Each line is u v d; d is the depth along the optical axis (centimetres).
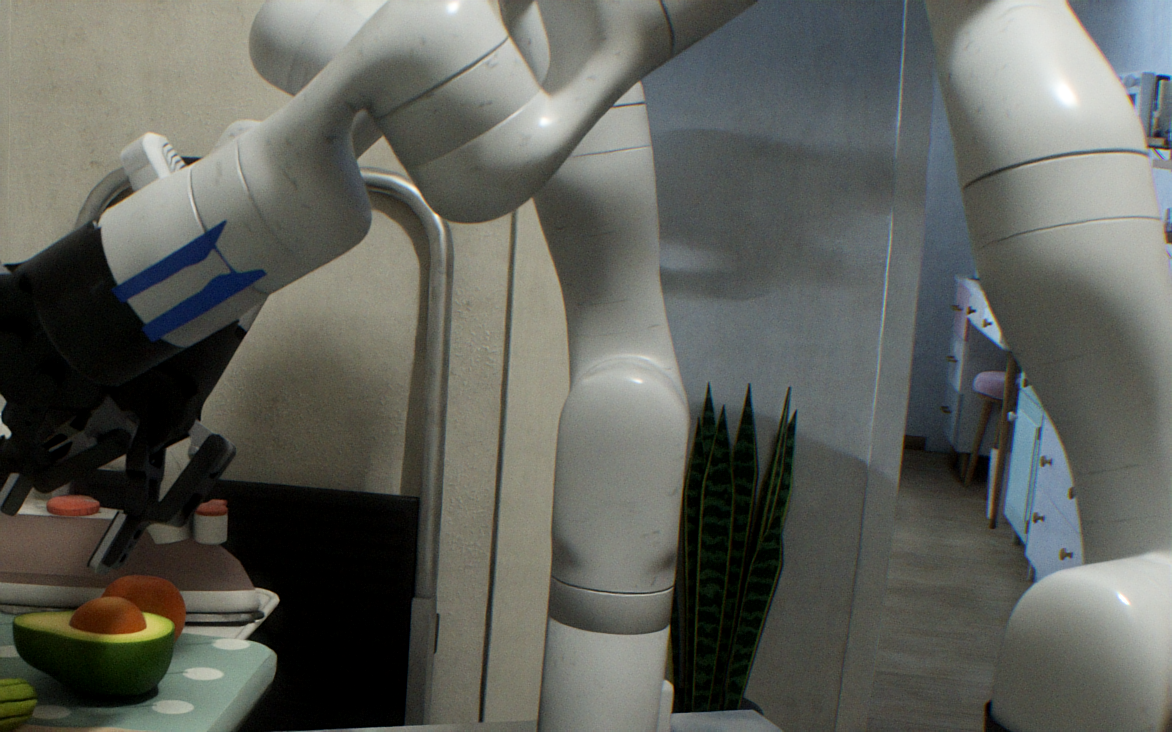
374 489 177.6
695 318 328.4
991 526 576.0
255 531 176.2
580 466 125.7
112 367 84.7
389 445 175.8
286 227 78.0
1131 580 72.3
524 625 175.2
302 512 174.8
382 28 72.9
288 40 100.8
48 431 106.8
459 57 72.3
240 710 123.6
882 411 320.8
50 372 87.4
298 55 101.0
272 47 101.5
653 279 126.9
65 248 83.7
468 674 180.1
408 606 172.6
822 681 340.6
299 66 101.3
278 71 102.4
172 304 81.4
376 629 173.6
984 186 75.1
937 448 709.1
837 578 334.0
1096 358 73.8
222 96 170.5
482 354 170.3
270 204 77.7
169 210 80.1
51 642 119.5
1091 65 73.0
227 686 124.7
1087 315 72.9
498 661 177.1
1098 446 76.5
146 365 85.3
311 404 177.0
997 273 75.5
